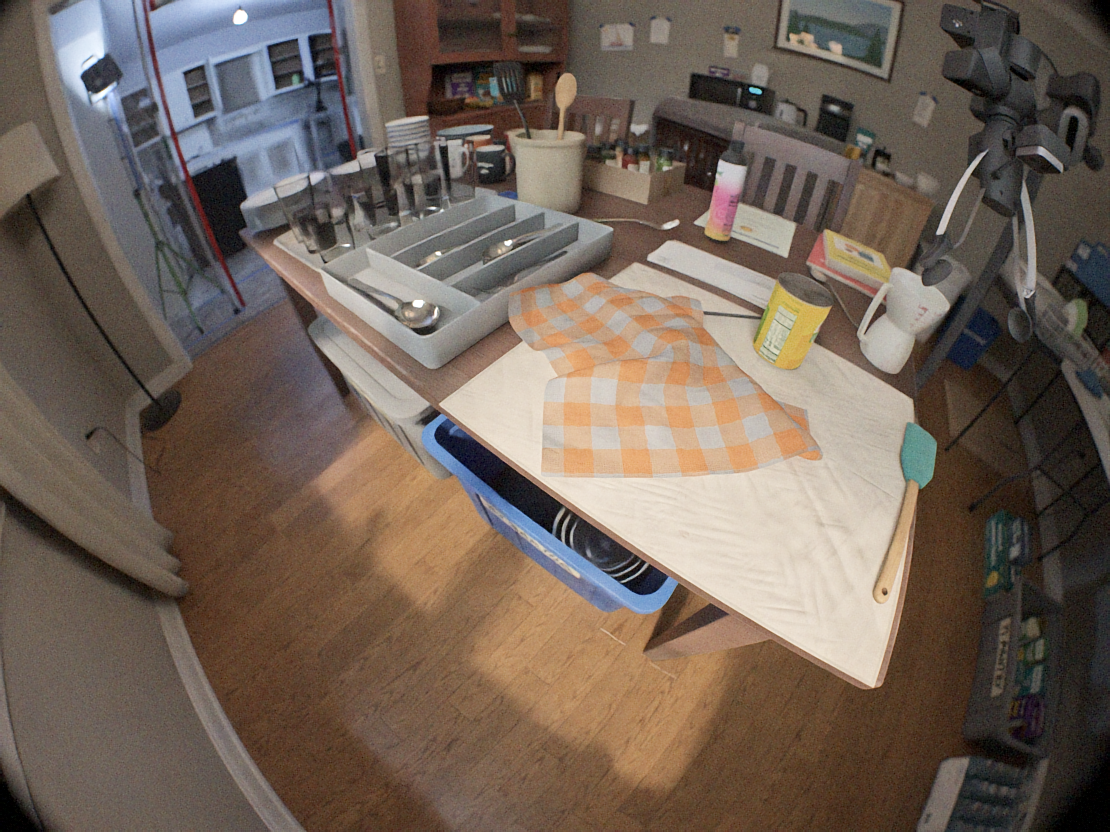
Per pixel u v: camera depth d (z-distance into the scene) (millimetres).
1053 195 737
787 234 761
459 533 1045
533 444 359
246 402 1384
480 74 1943
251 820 328
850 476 321
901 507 284
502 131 1993
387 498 1114
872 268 620
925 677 594
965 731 398
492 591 930
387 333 456
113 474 848
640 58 2120
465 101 1919
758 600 249
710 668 764
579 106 1279
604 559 980
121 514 682
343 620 840
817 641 217
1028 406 1189
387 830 458
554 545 634
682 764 596
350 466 1190
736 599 252
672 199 866
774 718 642
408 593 913
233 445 1224
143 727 305
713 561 276
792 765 539
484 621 872
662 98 2250
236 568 894
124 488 882
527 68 2231
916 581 819
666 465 339
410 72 1590
